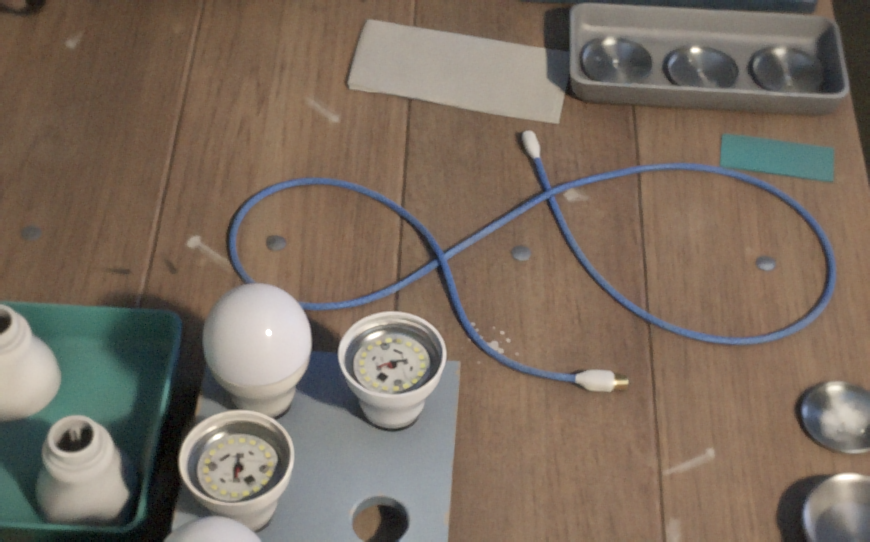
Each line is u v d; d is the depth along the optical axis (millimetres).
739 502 845
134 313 884
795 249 968
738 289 945
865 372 906
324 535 792
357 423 837
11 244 953
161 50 1073
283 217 974
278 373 786
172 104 1038
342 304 923
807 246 969
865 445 870
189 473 763
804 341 920
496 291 939
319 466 819
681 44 1085
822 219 985
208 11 1102
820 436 873
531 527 831
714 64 1070
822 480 856
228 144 1015
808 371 905
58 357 892
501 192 993
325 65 1068
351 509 802
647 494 847
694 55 1076
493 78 1061
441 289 939
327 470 817
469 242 959
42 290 930
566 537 828
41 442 854
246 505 745
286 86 1053
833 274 949
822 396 892
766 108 1038
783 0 1106
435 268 949
